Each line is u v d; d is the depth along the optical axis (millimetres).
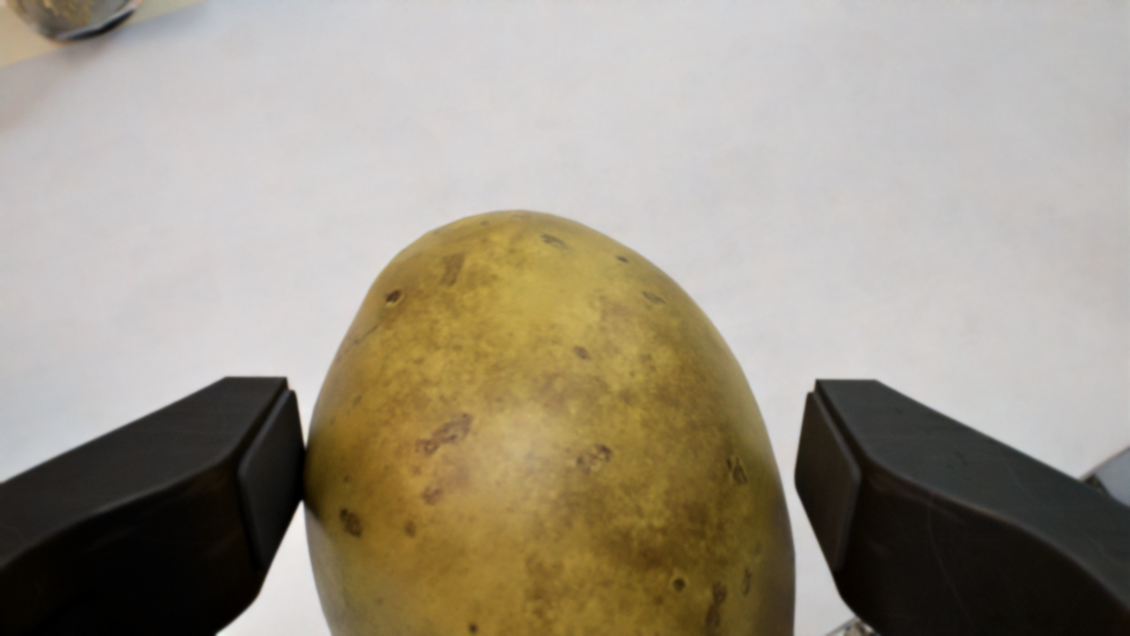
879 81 313
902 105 309
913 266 280
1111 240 287
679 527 90
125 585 82
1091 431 257
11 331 256
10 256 267
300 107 296
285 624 224
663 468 91
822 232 284
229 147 288
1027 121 308
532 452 89
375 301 112
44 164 282
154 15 311
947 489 82
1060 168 299
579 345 97
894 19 327
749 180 291
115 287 264
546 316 100
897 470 86
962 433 93
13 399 247
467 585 88
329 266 270
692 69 311
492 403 92
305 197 281
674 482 91
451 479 90
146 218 275
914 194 292
